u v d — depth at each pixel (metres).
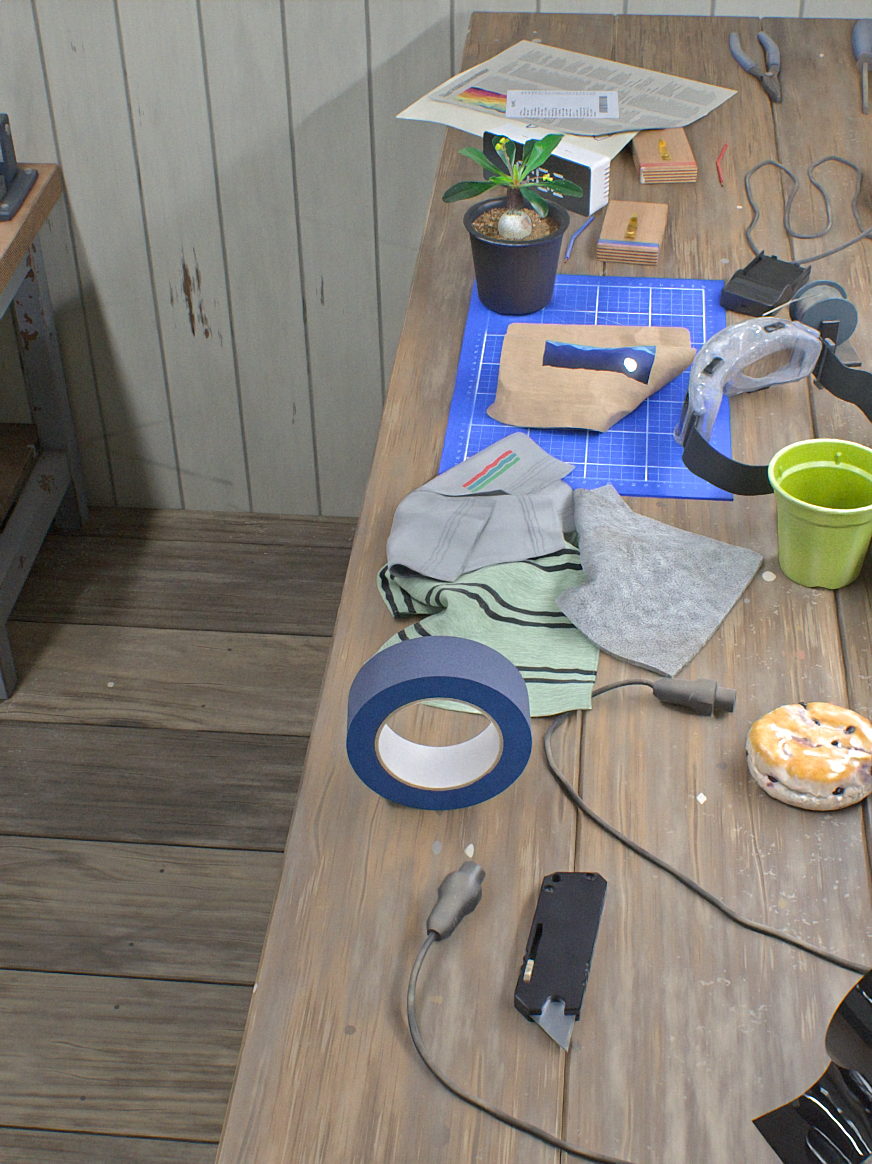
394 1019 0.999
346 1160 0.928
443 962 1.031
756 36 2.152
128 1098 1.990
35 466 2.710
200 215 2.539
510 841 1.106
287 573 2.747
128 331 2.676
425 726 1.190
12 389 2.766
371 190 2.487
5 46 2.405
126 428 2.792
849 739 1.128
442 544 1.312
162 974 2.129
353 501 2.839
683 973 1.021
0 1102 1.989
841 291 1.550
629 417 1.482
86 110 2.453
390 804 1.133
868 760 1.118
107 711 2.502
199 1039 2.052
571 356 1.476
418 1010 1.004
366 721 1.078
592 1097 0.956
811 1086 0.952
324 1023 0.998
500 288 1.599
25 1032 2.064
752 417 1.483
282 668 2.569
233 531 2.835
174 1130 1.956
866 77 2.021
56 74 2.423
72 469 2.774
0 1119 1.971
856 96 2.005
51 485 2.683
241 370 2.701
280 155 2.467
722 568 1.314
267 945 1.043
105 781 2.391
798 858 1.090
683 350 1.496
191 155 2.480
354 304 2.607
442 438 1.466
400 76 2.376
